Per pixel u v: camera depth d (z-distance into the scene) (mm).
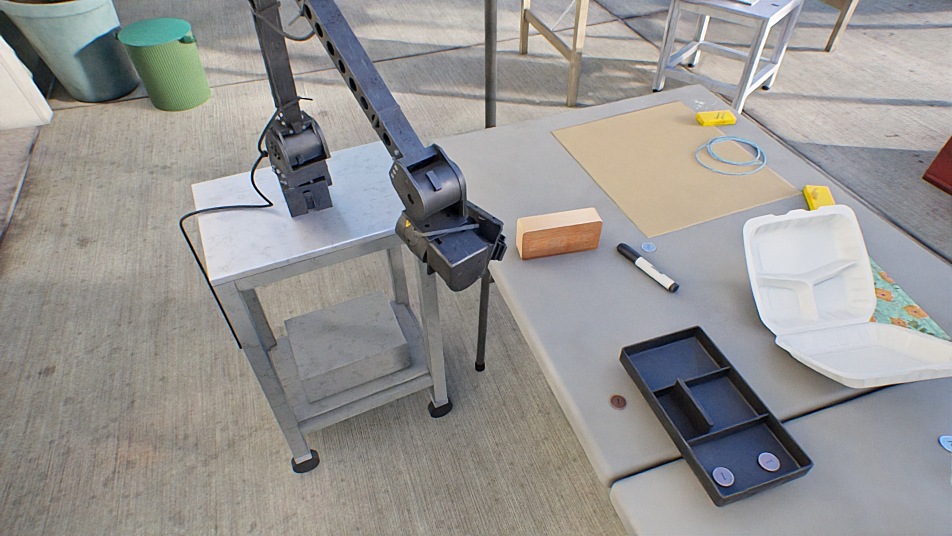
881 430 829
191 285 2095
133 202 2440
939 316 973
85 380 1815
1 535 1503
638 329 961
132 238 2280
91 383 1807
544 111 2920
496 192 1233
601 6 3839
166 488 1565
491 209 1193
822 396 868
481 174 1280
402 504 1519
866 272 954
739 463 756
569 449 1619
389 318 1543
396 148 725
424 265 1254
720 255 1083
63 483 1585
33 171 2602
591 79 3142
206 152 2697
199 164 2630
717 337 948
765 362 912
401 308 1703
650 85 3079
